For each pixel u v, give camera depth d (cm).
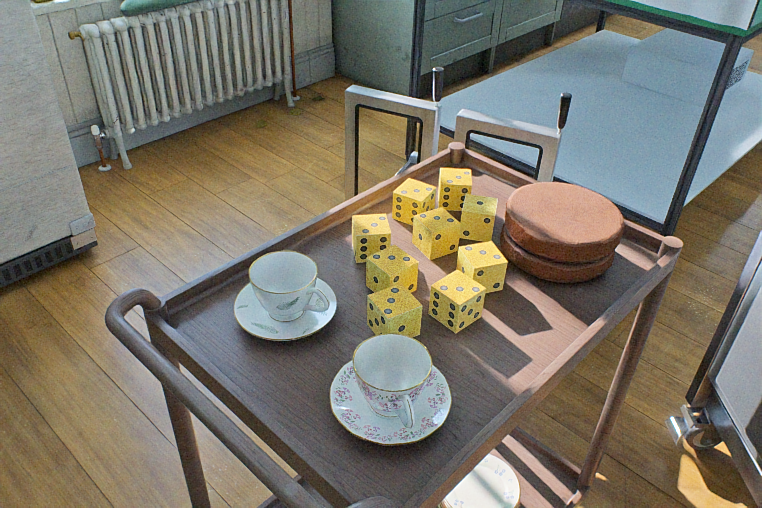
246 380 79.8
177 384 70.2
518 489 129.6
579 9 385.5
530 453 144.8
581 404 172.5
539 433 164.7
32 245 196.8
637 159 231.7
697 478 155.7
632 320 198.9
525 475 140.4
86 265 211.6
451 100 266.1
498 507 127.2
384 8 301.6
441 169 111.5
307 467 68.7
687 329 196.5
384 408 72.5
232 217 235.6
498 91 274.6
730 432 145.8
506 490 130.2
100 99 248.9
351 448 72.5
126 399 169.2
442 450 72.7
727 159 233.7
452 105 262.4
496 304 92.3
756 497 136.4
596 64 302.2
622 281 97.2
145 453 156.5
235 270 94.6
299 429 74.3
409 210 105.6
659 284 103.7
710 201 254.1
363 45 321.1
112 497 147.2
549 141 141.3
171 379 70.8
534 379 81.4
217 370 78.0
